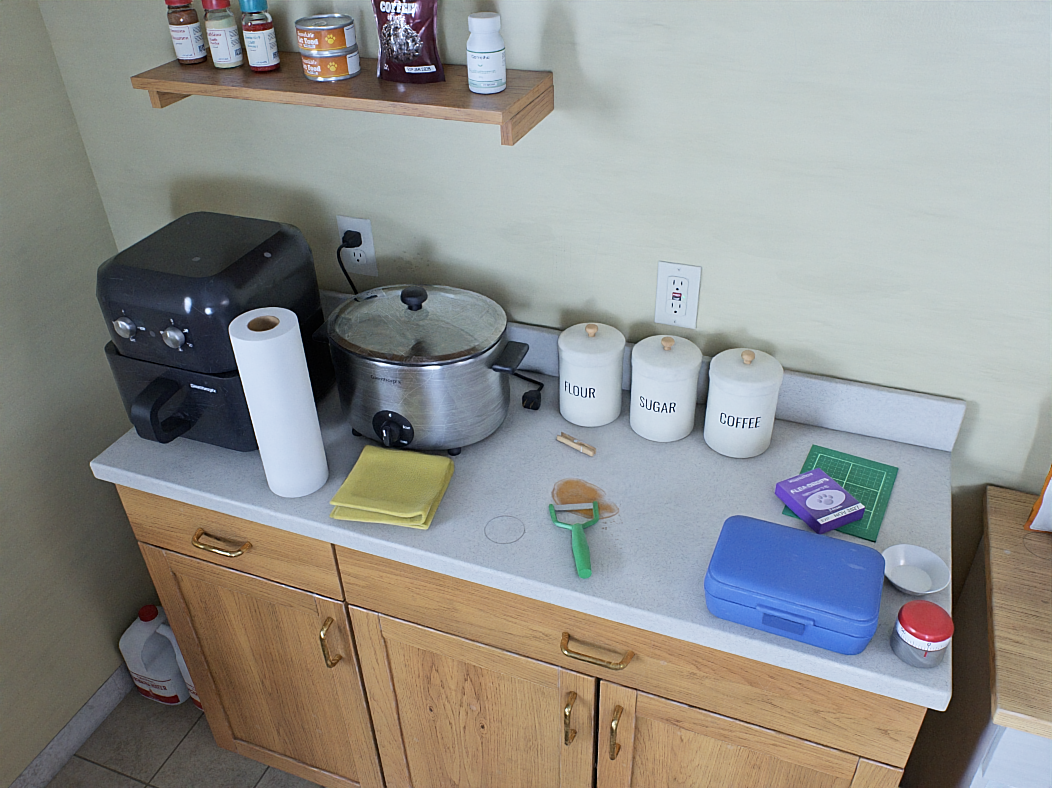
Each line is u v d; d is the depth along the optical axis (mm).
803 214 1295
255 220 1439
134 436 1486
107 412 1931
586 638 1249
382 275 1648
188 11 1357
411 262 1606
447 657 1414
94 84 1646
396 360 1316
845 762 1195
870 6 1117
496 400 1414
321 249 1667
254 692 1723
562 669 1311
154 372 1368
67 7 1572
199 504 1381
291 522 1318
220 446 1411
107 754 2018
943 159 1185
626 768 1391
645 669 1240
